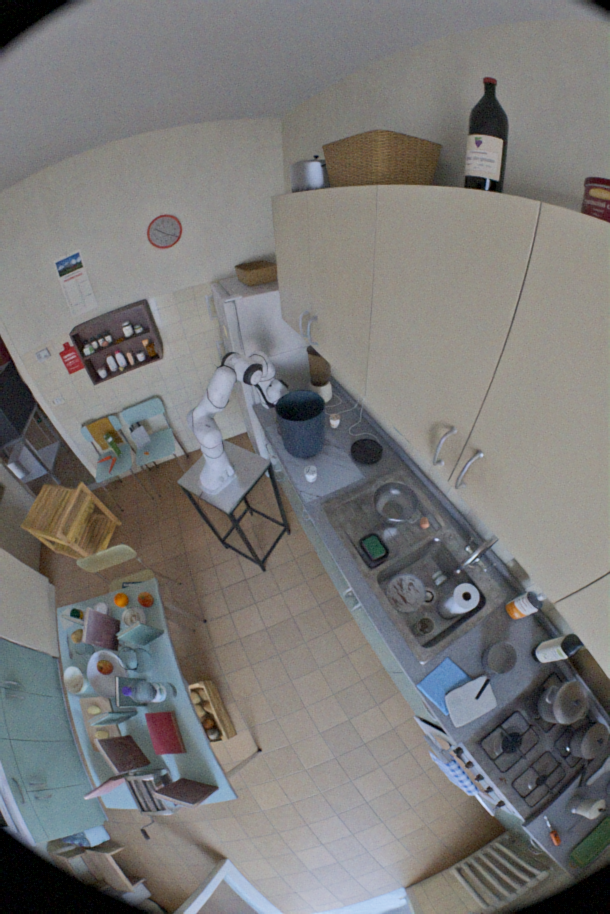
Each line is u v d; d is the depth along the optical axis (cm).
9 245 86.8
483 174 41.9
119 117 59.9
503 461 57.7
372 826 65.2
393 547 122.6
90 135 63.5
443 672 82.1
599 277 26.4
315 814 73.6
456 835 49.5
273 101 91.6
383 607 103.0
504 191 54.3
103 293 151.9
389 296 72.7
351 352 103.8
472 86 36.8
